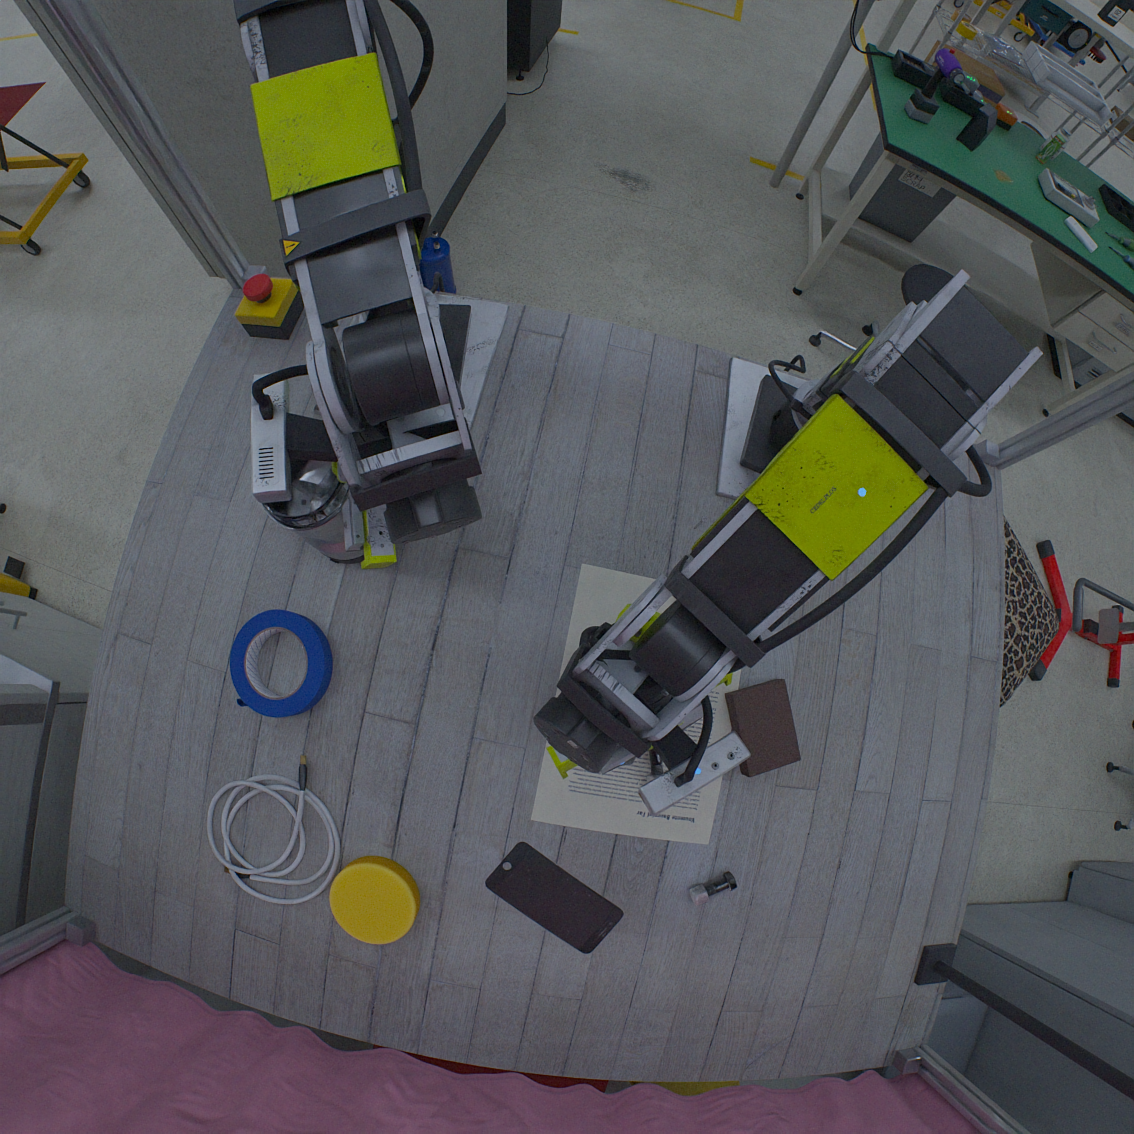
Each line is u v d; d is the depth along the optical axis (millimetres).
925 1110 438
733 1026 519
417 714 559
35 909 536
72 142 1670
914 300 1246
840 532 263
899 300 1861
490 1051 489
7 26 1862
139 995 416
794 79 2165
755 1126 425
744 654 297
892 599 640
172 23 590
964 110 1158
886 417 231
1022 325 1961
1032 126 2018
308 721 544
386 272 231
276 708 517
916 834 585
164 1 546
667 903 545
